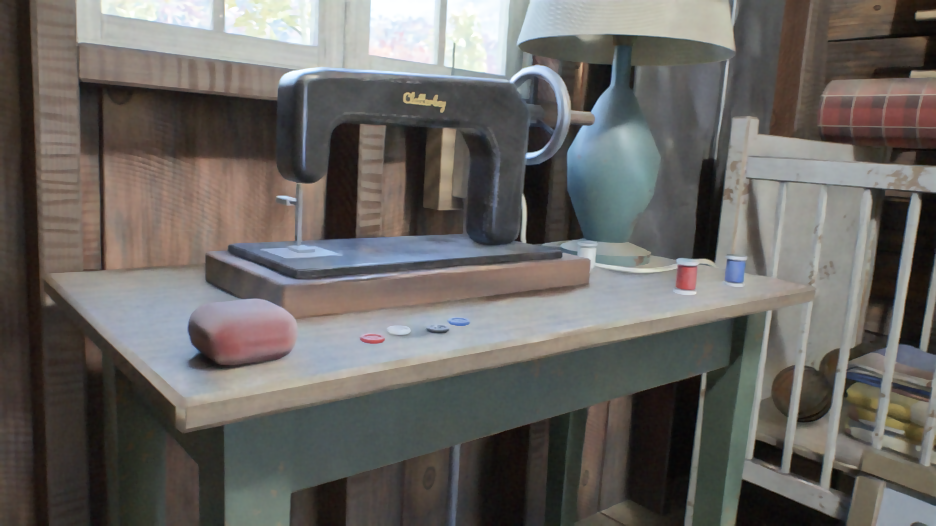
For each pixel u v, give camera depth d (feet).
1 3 2.763
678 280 2.954
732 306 2.870
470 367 1.974
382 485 4.389
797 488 4.383
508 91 2.865
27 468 3.085
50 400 2.780
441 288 2.497
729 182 4.589
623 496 6.155
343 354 1.837
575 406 2.651
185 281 2.588
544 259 2.900
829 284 5.748
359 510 3.859
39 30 2.562
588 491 5.807
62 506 2.872
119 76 2.755
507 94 2.865
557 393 2.570
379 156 3.581
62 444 2.834
